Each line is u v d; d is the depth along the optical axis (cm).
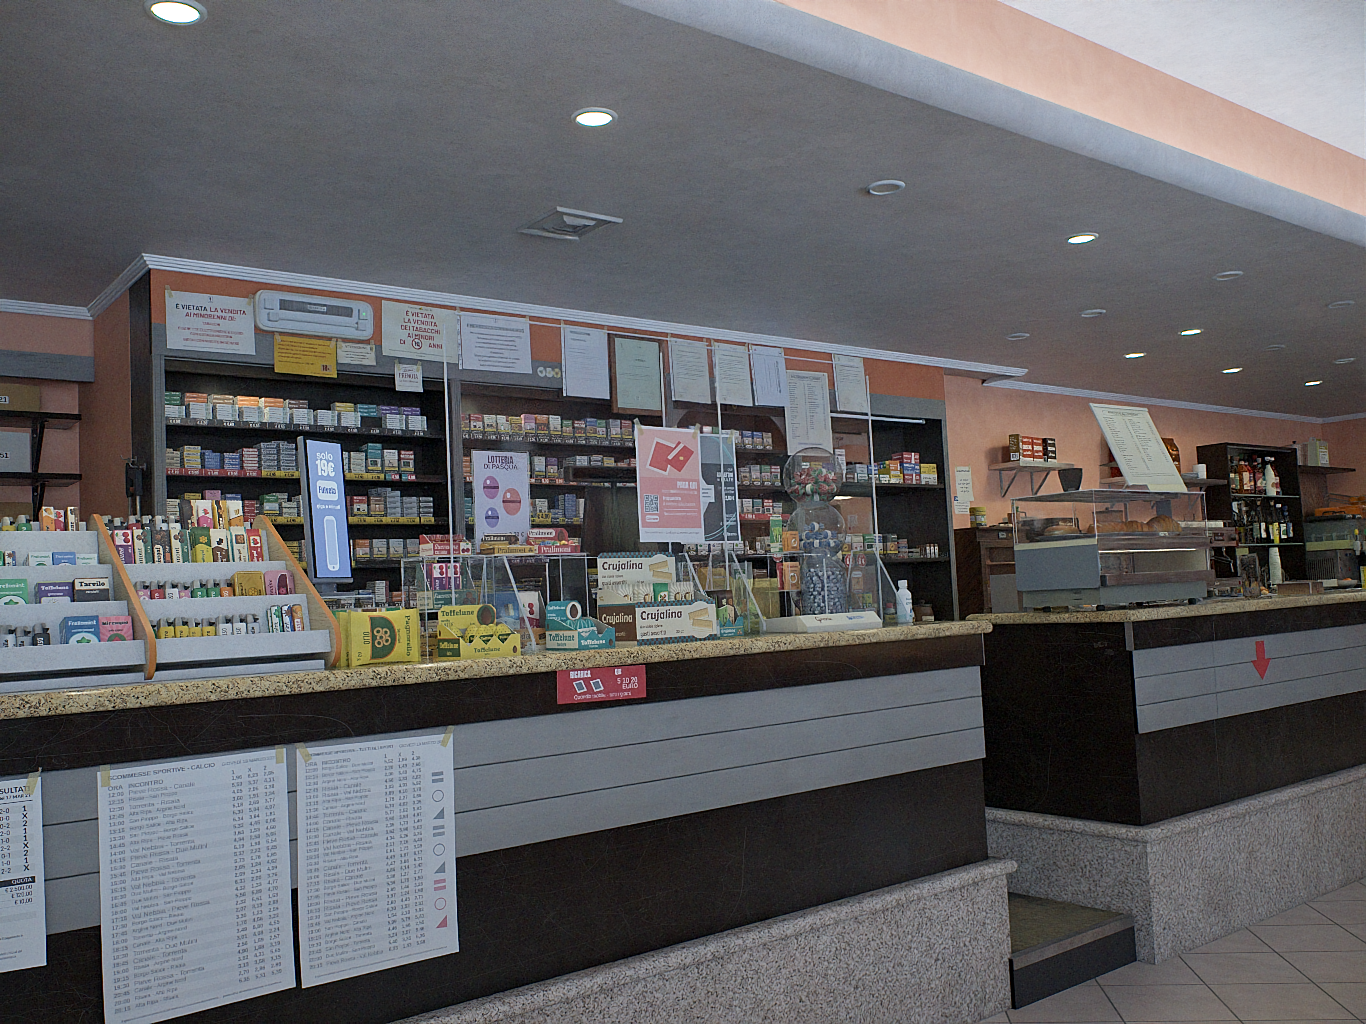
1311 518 960.0
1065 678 403.8
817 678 307.5
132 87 286.9
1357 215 470.4
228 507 270.5
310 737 225.5
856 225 423.0
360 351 464.2
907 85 310.2
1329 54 433.3
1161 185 396.0
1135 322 606.2
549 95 302.9
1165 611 392.7
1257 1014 328.1
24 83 282.0
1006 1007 340.6
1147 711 386.7
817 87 306.1
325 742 228.2
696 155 348.8
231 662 247.7
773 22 278.6
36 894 195.9
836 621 320.6
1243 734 425.4
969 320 583.0
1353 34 418.0
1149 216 429.4
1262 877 418.5
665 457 311.5
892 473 652.2
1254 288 546.2
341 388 488.8
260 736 219.8
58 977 198.6
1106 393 828.5
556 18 263.5
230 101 297.3
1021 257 475.0
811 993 295.8
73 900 199.6
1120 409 427.8
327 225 394.8
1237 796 419.2
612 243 429.9
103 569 234.8
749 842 292.0
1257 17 401.6
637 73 292.8
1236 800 417.4
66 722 200.4
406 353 476.2
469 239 417.1
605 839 266.6
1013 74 382.9
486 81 293.1
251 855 217.8
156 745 208.7
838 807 311.4
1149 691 388.5
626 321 542.0
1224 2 389.9
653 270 467.6
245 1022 216.1
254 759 219.7
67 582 226.8
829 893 306.9
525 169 353.2
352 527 484.5
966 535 694.1
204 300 429.6
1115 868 385.1
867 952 308.8
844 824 312.2
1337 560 942.6
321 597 255.1
